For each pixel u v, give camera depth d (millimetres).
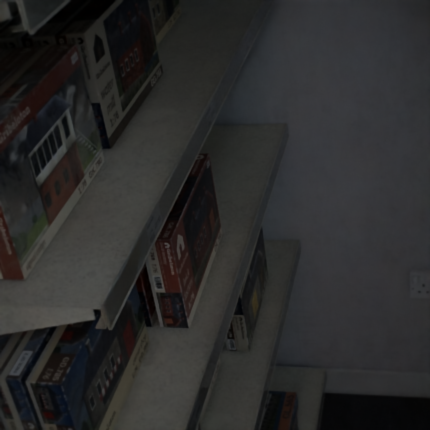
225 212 1767
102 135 1271
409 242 2263
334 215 2270
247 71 2094
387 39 1965
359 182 2196
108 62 1270
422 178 2147
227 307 1490
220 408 1774
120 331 1295
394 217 2230
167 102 1405
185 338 1430
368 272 2349
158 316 1452
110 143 1278
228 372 1868
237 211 1763
